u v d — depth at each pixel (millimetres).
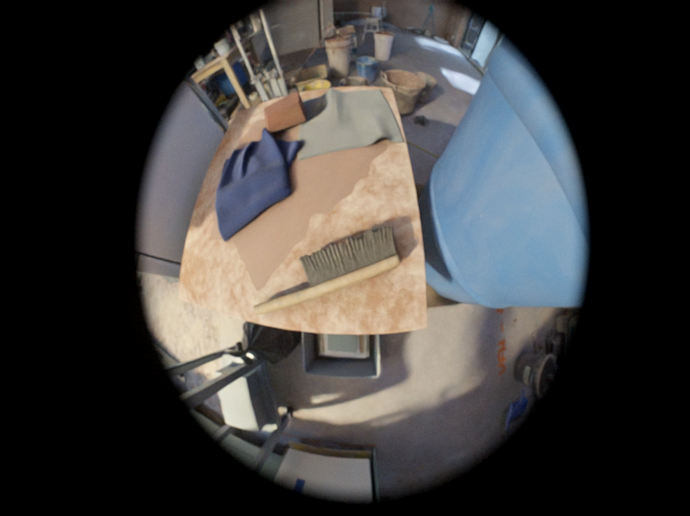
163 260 244
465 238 246
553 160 69
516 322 840
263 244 276
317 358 792
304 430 655
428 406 716
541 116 66
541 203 96
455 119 1427
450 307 901
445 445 601
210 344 769
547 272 109
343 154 333
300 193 306
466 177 212
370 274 231
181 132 253
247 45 741
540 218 101
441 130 1341
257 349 488
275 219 290
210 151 401
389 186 312
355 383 776
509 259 163
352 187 310
